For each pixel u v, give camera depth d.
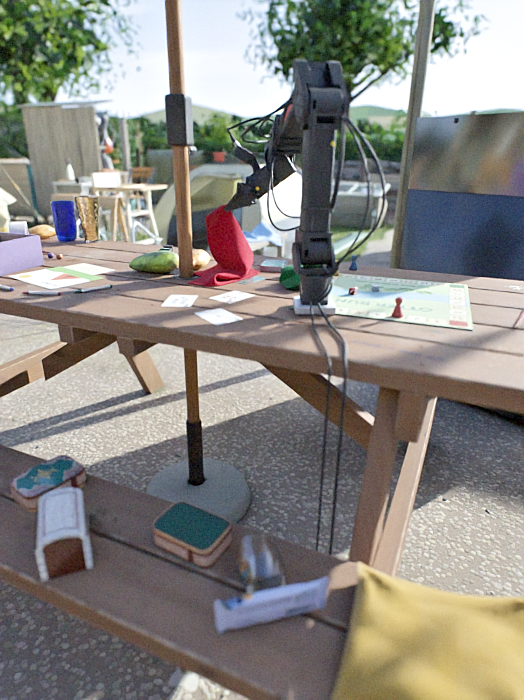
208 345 0.879
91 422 2.006
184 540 0.759
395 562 0.818
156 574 0.743
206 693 1.003
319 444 1.870
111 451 1.812
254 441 1.885
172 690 1.008
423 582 1.269
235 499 1.480
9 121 10.697
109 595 0.707
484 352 0.804
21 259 1.318
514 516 1.506
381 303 1.054
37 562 0.762
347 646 0.605
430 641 0.588
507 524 1.473
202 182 5.662
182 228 1.213
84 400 2.183
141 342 0.981
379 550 0.843
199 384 2.346
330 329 0.903
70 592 0.711
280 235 3.855
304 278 0.969
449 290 1.162
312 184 0.909
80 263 1.419
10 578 0.757
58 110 6.533
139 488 1.614
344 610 0.687
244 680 0.596
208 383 2.357
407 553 1.361
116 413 2.077
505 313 1.006
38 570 0.748
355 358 0.775
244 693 0.604
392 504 0.954
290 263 1.448
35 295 1.097
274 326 0.916
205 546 0.748
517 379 0.708
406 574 1.293
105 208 6.793
